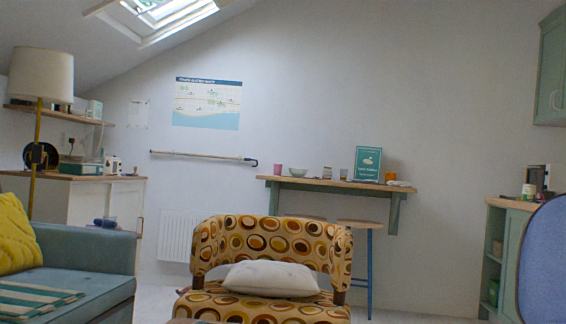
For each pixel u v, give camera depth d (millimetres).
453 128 4002
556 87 3549
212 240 2355
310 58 4090
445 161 4004
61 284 2205
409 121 4028
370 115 4050
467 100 3997
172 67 4172
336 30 4077
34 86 2694
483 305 3850
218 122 4138
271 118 4108
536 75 3960
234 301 2173
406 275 4017
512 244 3360
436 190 4007
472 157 3989
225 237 2570
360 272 4043
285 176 3721
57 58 2757
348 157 4060
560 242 1360
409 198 4021
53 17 2931
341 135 4066
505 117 3974
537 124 3895
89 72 3882
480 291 3951
